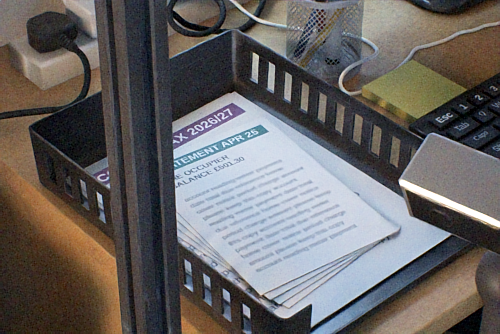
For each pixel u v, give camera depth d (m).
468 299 1.149
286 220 1.210
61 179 1.226
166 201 0.826
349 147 1.297
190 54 1.338
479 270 0.530
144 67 0.768
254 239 1.190
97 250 1.208
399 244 1.191
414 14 1.509
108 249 1.197
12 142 1.323
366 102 1.374
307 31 1.407
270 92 1.359
